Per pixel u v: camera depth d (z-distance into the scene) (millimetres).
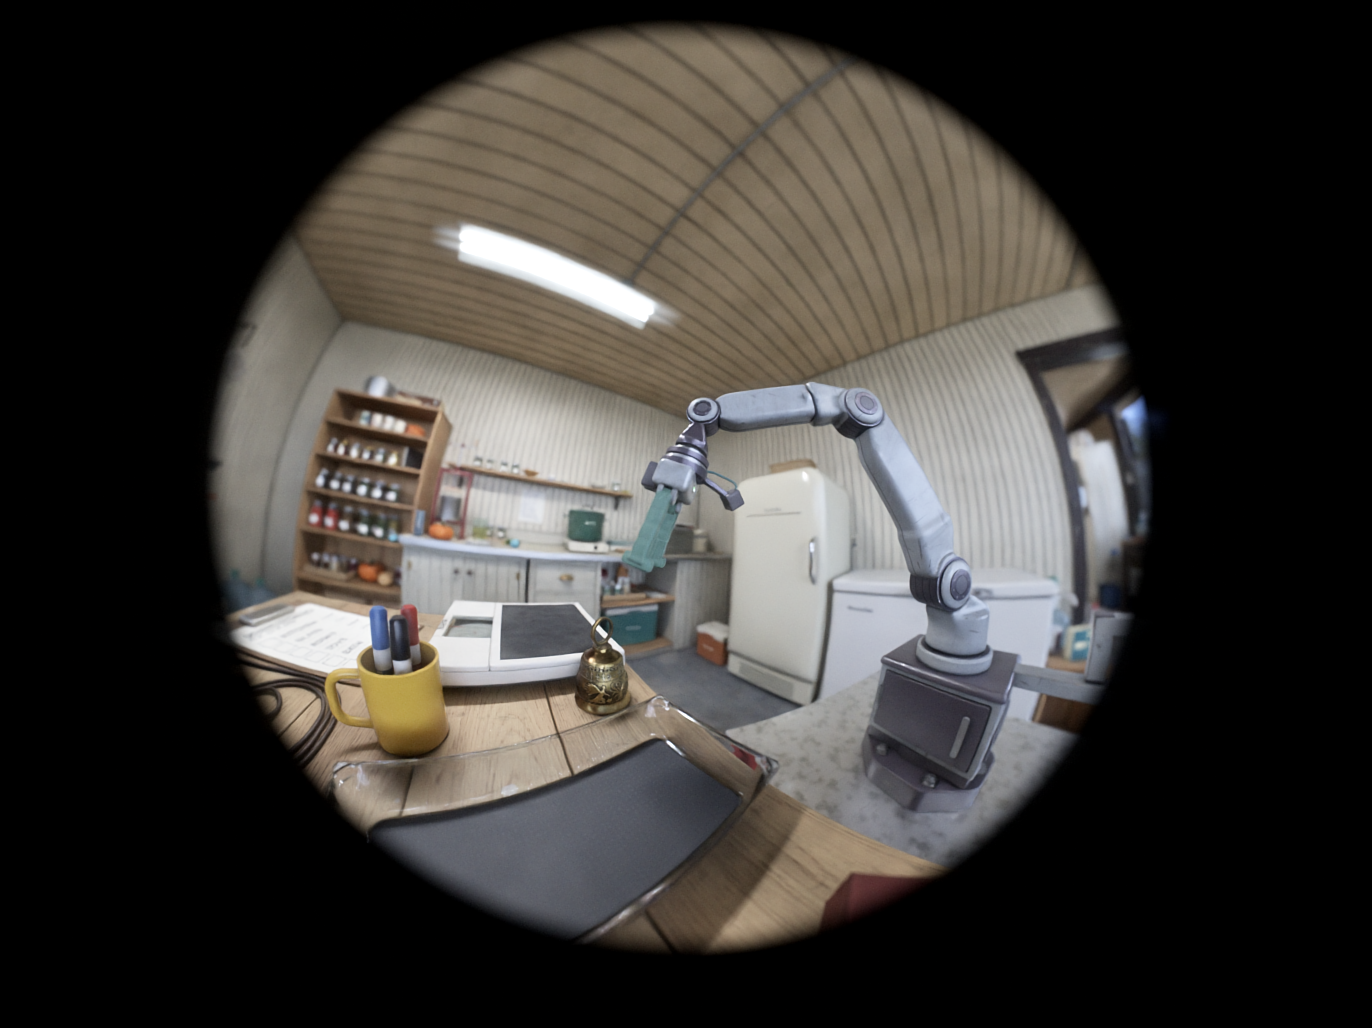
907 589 752
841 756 221
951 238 433
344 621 158
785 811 84
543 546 1694
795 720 346
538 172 460
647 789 113
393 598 997
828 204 574
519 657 241
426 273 760
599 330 1600
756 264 1009
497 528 1632
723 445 2848
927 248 559
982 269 463
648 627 1875
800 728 319
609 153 441
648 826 77
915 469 246
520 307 1272
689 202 685
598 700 219
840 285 1009
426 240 562
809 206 612
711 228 826
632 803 97
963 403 928
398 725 69
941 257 560
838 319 1268
